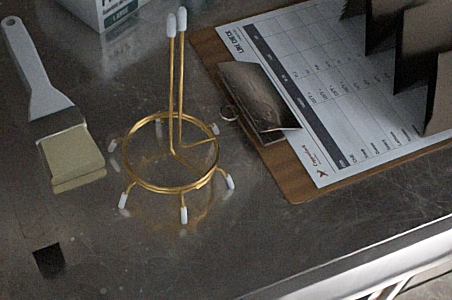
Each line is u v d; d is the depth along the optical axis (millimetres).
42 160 549
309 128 563
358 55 605
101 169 545
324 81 589
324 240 517
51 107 560
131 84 588
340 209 530
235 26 619
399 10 574
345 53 606
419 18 529
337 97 580
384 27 556
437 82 514
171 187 498
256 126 539
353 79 591
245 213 527
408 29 531
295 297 498
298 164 547
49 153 537
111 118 570
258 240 516
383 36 567
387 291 727
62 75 593
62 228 519
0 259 506
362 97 581
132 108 575
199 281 499
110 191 535
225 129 566
